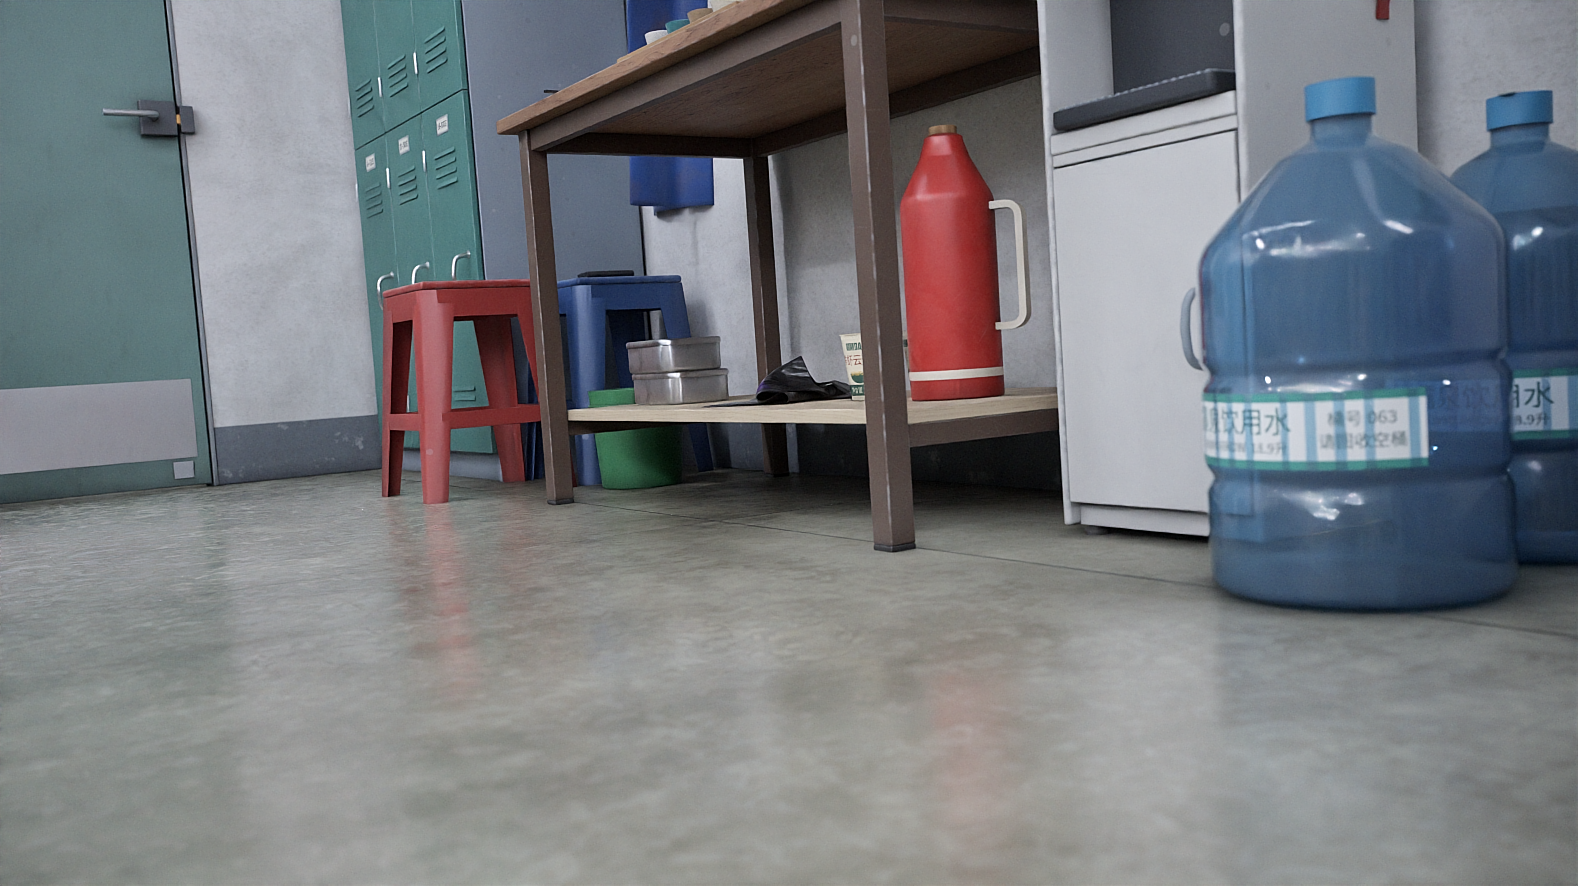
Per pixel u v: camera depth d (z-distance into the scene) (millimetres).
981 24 1801
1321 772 789
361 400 4009
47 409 3569
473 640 1342
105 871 763
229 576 1926
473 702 1089
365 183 3884
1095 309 1700
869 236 1705
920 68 2253
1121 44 1783
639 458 2834
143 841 809
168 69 3713
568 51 3335
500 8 3239
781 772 852
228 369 3809
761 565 1694
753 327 3059
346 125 3974
